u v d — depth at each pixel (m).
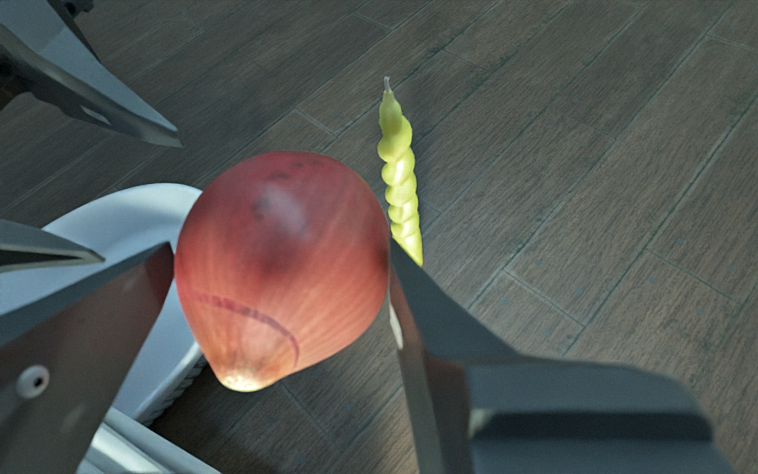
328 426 0.287
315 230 0.109
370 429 0.282
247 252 0.104
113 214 0.358
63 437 0.090
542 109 0.405
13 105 0.522
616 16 0.458
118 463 0.220
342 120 0.433
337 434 0.283
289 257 0.105
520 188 0.363
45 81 0.169
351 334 0.123
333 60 0.484
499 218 0.351
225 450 0.287
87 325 0.095
